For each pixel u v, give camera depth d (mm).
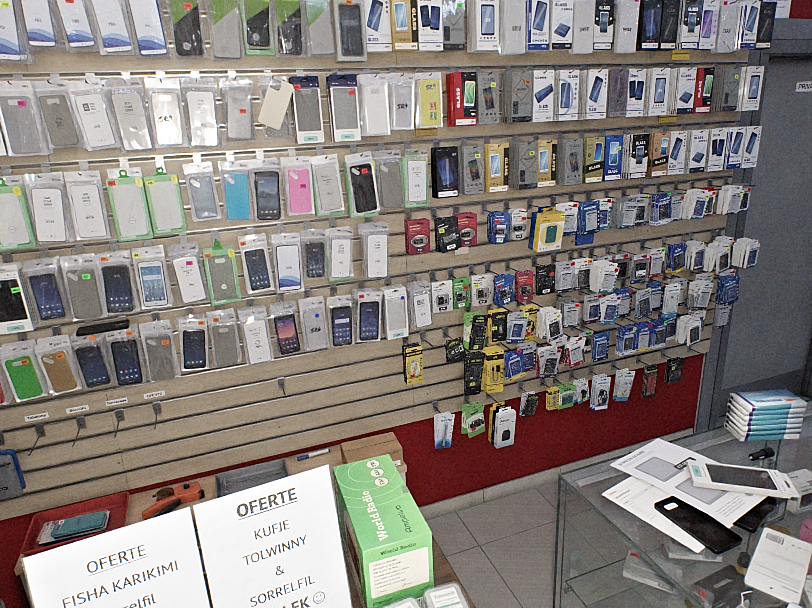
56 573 756
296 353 2192
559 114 2193
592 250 2547
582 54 2256
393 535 927
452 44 1971
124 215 1744
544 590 2236
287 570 891
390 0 1861
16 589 2065
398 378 2373
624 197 2410
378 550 905
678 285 2598
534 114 2148
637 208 2436
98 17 1581
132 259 1874
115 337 1890
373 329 2170
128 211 1745
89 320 1884
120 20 1603
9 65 1614
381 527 947
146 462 2086
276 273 1972
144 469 2090
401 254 2233
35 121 1595
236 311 2048
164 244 1896
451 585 960
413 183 2056
